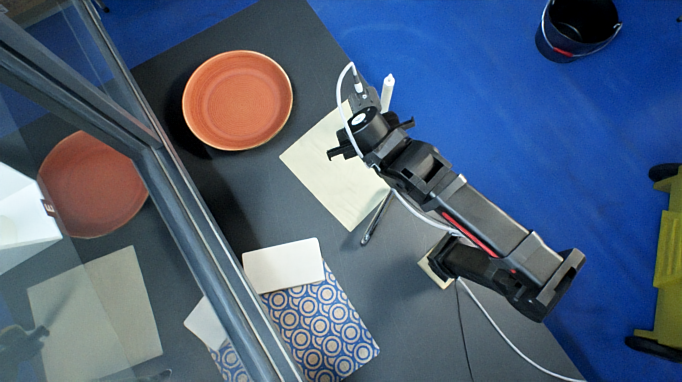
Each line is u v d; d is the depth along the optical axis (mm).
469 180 1868
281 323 896
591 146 1913
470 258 706
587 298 1735
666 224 1600
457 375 874
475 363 880
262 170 991
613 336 1696
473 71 2013
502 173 1877
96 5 2103
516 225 512
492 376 874
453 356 884
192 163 995
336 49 1078
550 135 1927
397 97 1975
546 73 2011
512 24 2083
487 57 2033
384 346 888
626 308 1725
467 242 948
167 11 2095
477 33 2068
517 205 1839
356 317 900
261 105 1024
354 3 2112
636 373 1660
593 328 1704
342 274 928
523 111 1958
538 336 895
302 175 987
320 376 869
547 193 1854
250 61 1031
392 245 945
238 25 1096
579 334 1698
